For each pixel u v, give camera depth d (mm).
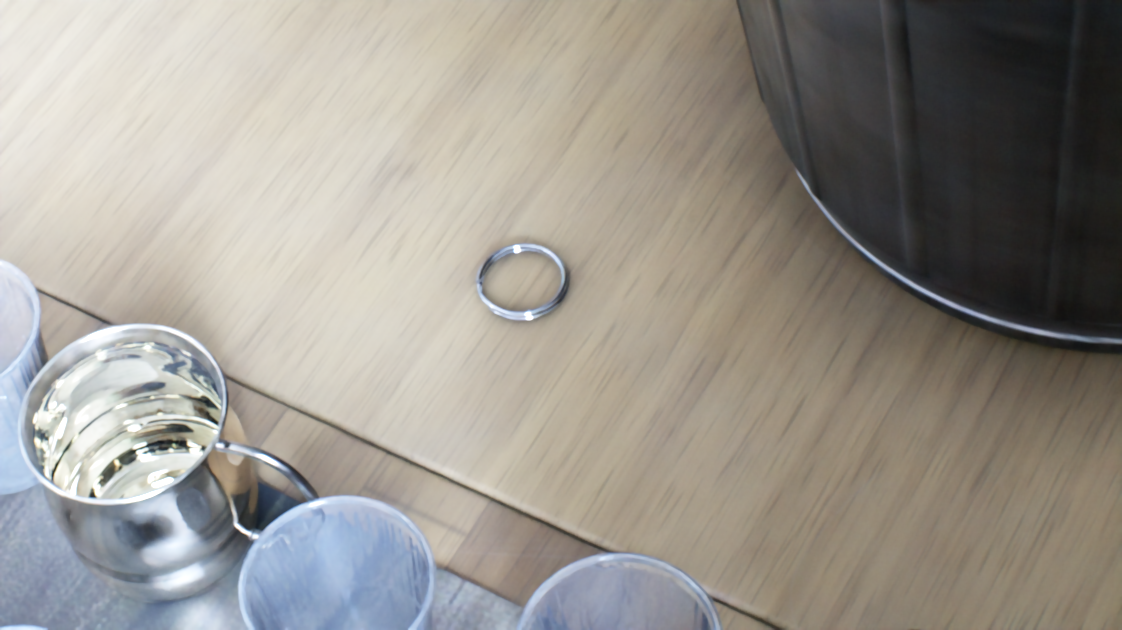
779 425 766
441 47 895
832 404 768
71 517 724
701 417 773
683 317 799
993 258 722
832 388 772
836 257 805
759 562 735
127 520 714
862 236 769
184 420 780
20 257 862
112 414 774
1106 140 648
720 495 753
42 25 936
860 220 761
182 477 704
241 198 863
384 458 782
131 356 751
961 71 647
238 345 821
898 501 741
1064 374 761
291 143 876
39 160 891
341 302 826
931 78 658
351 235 844
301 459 787
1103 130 644
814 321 789
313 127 880
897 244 752
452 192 849
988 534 729
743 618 724
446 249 833
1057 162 664
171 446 790
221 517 729
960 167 688
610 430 775
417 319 816
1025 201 687
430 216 844
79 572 769
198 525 724
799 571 731
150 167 880
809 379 775
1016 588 715
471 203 845
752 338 789
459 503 766
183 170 876
